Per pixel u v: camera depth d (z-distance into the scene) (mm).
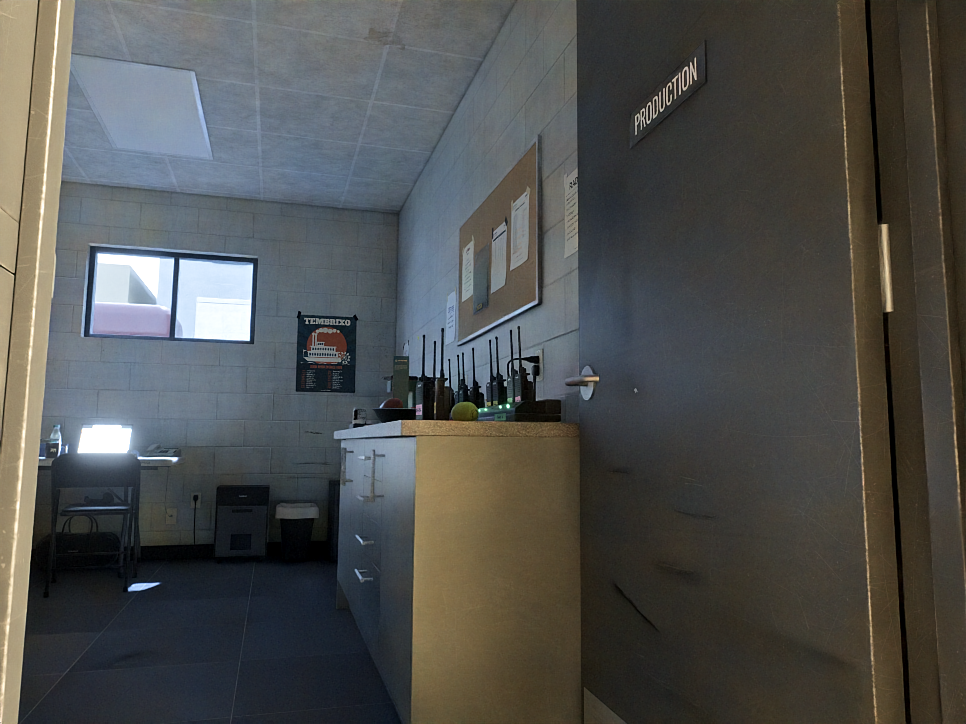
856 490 904
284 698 2419
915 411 883
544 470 1925
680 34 1382
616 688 1549
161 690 2487
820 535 963
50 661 2804
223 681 2586
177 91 3943
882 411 912
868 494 893
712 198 1251
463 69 3698
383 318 5899
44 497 5080
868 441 902
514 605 1862
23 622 571
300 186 5407
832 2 978
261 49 3525
